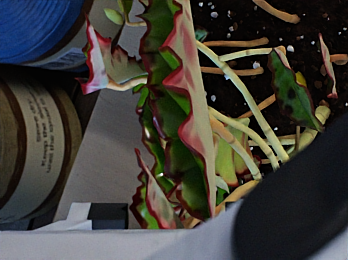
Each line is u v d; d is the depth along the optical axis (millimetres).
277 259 84
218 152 308
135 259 195
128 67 354
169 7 279
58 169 1513
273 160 321
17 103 1426
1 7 1361
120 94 862
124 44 861
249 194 102
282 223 90
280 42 417
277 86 340
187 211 257
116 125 863
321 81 416
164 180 382
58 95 1554
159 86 282
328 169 98
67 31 1369
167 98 278
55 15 1331
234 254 95
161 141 383
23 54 1359
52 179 1509
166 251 106
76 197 878
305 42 414
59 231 213
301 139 372
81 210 254
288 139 377
